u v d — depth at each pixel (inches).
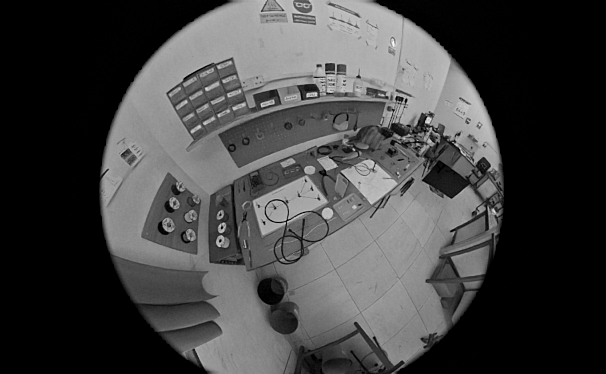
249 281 29.09
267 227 21.44
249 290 25.85
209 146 21.17
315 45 12.44
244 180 31.23
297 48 12.42
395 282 28.91
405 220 44.36
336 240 45.43
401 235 40.54
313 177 28.79
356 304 27.73
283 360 10.17
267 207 24.28
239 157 27.50
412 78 22.68
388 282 29.91
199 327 4.69
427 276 24.42
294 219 22.00
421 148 35.04
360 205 22.45
